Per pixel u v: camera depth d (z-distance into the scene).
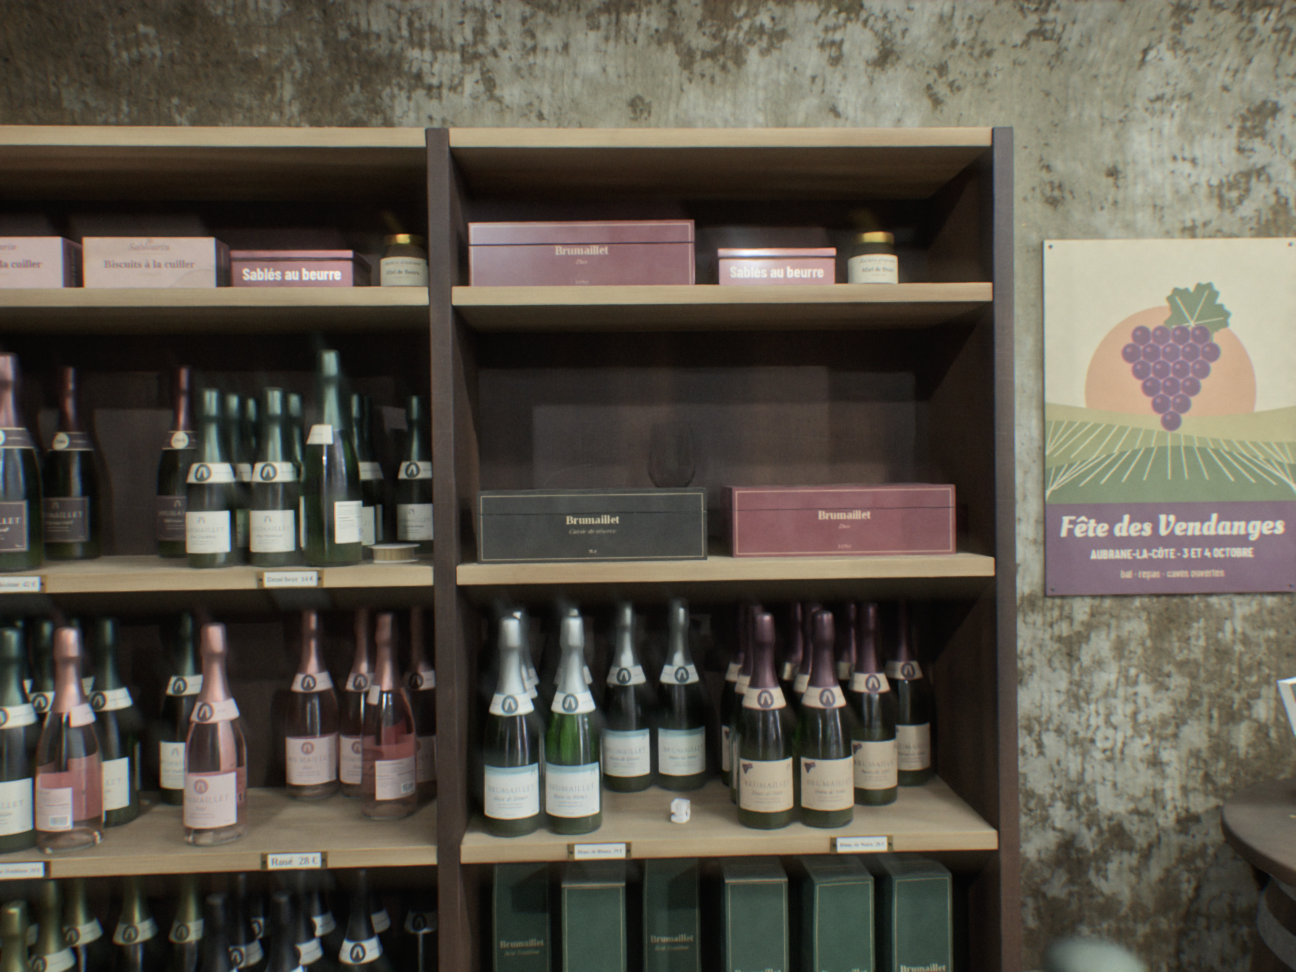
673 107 1.905
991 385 1.621
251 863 1.577
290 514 1.618
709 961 1.934
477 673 1.827
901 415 1.936
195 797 1.597
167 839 1.637
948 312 1.722
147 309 1.586
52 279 1.683
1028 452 1.958
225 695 1.627
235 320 1.710
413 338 1.898
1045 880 1.971
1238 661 1.982
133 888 1.823
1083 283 1.950
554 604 1.914
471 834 1.634
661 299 1.591
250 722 1.895
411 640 1.840
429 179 1.571
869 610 1.760
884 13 1.863
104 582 1.564
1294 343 1.967
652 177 1.753
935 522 1.672
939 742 1.902
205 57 1.855
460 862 1.591
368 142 1.571
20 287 1.683
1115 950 0.383
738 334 1.922
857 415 1.932
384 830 1.659
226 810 1.605
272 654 1.895
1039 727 1.966
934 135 1.605
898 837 1.616
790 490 1.666
